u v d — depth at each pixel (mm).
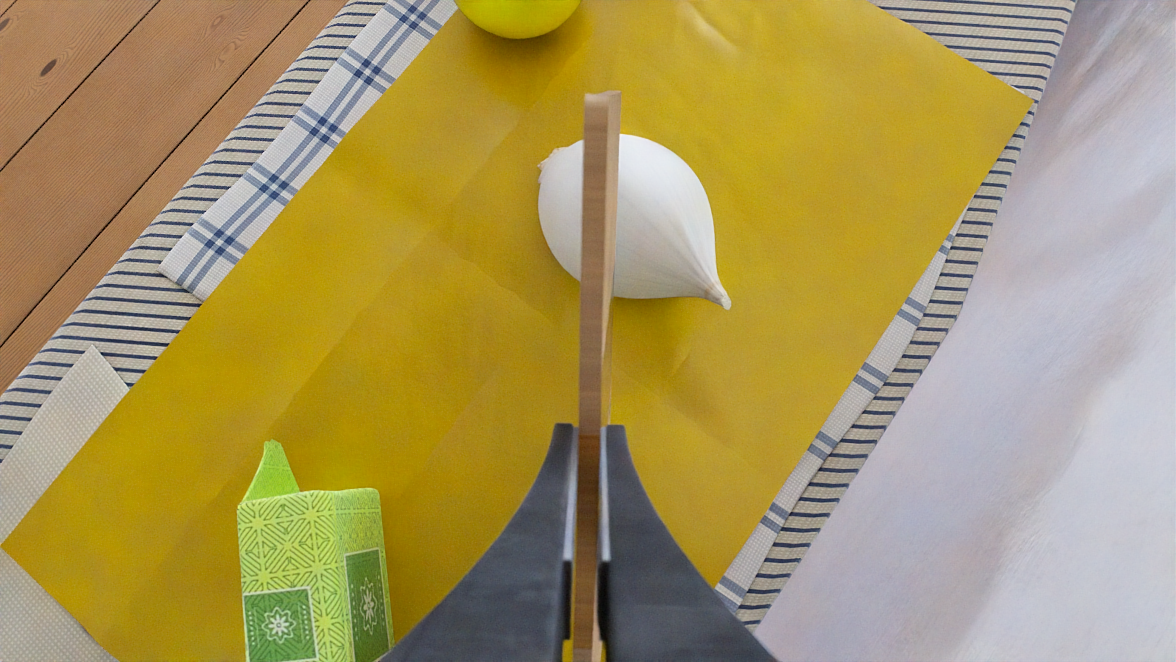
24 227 1316
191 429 366
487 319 373
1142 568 268
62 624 348
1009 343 547
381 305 374
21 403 373
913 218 379
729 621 100
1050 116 923
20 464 365
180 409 368
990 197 383
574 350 369
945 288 373
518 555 112
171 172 1331
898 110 393
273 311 378
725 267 375
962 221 380
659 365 364
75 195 1326
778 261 375
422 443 361
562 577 110
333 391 366
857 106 393
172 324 380
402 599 345
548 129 395
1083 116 771
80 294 1284
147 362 376
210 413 368
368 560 322
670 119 395
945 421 566
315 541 286
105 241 1305
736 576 344
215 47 1385
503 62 406
